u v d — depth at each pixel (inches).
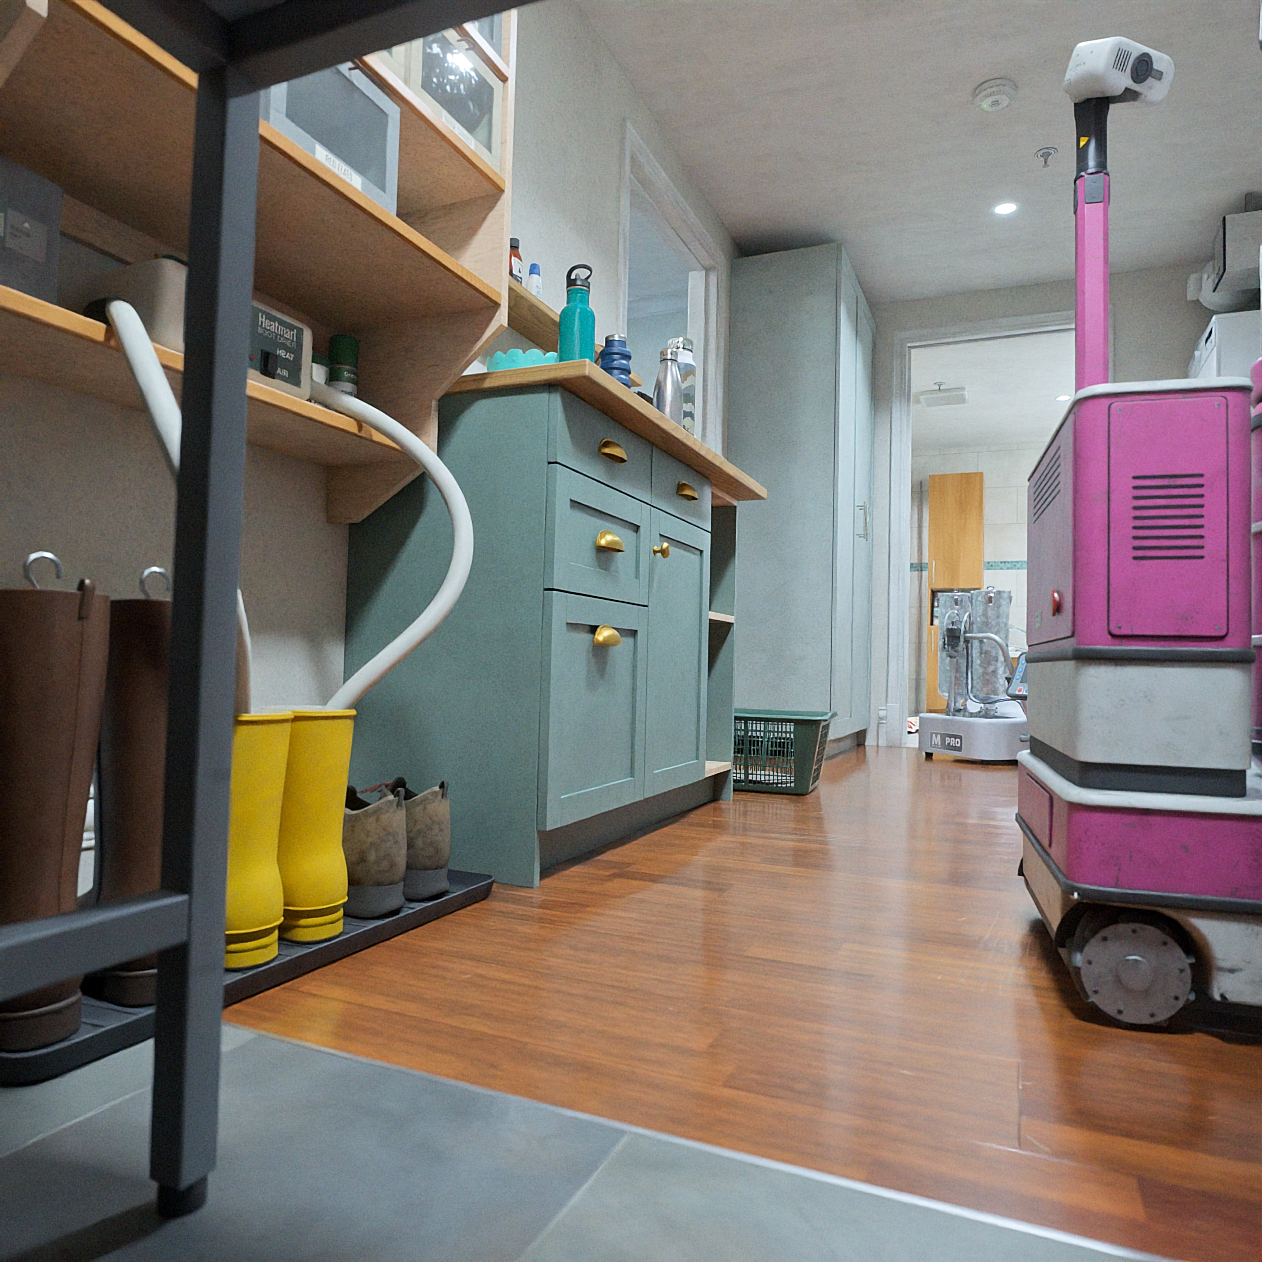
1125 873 36.75
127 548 49.35
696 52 106.23
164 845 23.60
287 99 48.36
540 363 70.49
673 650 79.84
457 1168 25.72
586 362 57.67
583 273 100.58
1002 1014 38.45
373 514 64.73
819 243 153.61
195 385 23.90
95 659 33.67
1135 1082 32.22
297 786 44.84
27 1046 31.75
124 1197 23.84
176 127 39.25
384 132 49.37
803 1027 36.59
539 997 39.17
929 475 280.78
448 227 60.31
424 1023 36.03
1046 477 47.75
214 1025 23.85
